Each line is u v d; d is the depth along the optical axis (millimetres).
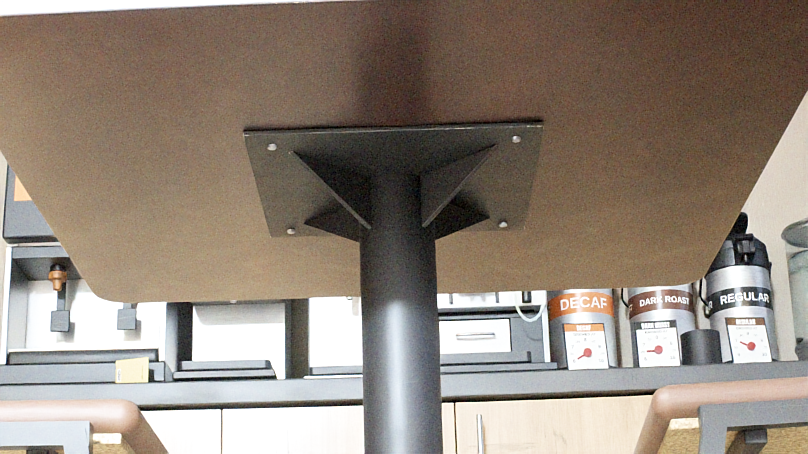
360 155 1437
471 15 1188
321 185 1507
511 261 1763
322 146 1414
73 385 2995
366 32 1211
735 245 3515
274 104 1335
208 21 1184
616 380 2985
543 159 1473
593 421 2980
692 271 1819
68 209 1562
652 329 3101
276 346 3324
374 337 1434
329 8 1171
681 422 1252
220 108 1339
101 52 1227
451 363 3058
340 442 2973
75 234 1633
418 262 1455
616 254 1750
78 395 2988
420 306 1440
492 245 1708
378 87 1309
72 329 3301
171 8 1162
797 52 1261
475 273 1801
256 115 1356
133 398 2985
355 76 1287
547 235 1681
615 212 1618
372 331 1437
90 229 1620
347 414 2992
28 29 1183
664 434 1306
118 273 1763
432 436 1403
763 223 3796
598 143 1439
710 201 1594
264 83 1294
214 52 1235
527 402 2995
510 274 1808
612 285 1861
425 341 1431
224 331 3337
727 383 1259
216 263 1739
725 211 1625
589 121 1389
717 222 1657
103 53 1229
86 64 1247
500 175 1495
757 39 1237
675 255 1760
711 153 1469
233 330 3338
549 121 1387
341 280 1811
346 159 1446
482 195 1546
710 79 1309
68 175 1474
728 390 1253
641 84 1316
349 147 1418
